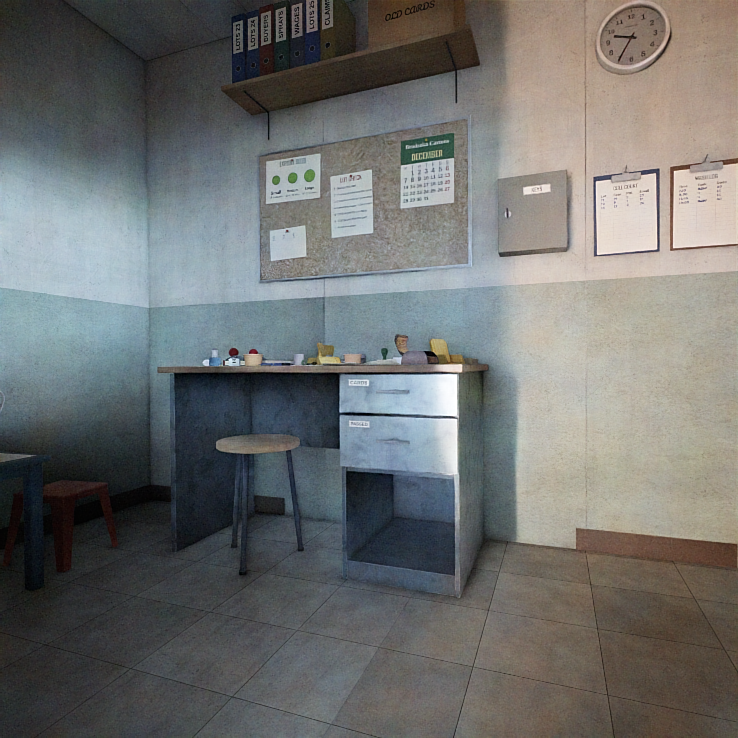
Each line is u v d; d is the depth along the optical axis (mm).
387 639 1349
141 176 2733
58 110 2278
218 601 1575
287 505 2472
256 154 2513
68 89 2326
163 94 2722
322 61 2101
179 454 2008
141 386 2728
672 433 1872
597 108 1951
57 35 2275
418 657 1265
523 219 1971
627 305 1921
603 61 1905
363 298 2314
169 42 2604
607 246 1924
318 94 2327
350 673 1202
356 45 2312
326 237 2363
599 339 1958
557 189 1924
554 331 2017
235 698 1114
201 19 2433
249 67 2252
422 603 1551
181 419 2019
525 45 2045
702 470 1839
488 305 2110
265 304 2504
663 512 1886
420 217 2198
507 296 2082
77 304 2365
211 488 2193
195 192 2652
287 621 1448
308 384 2366
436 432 1586
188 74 2660
